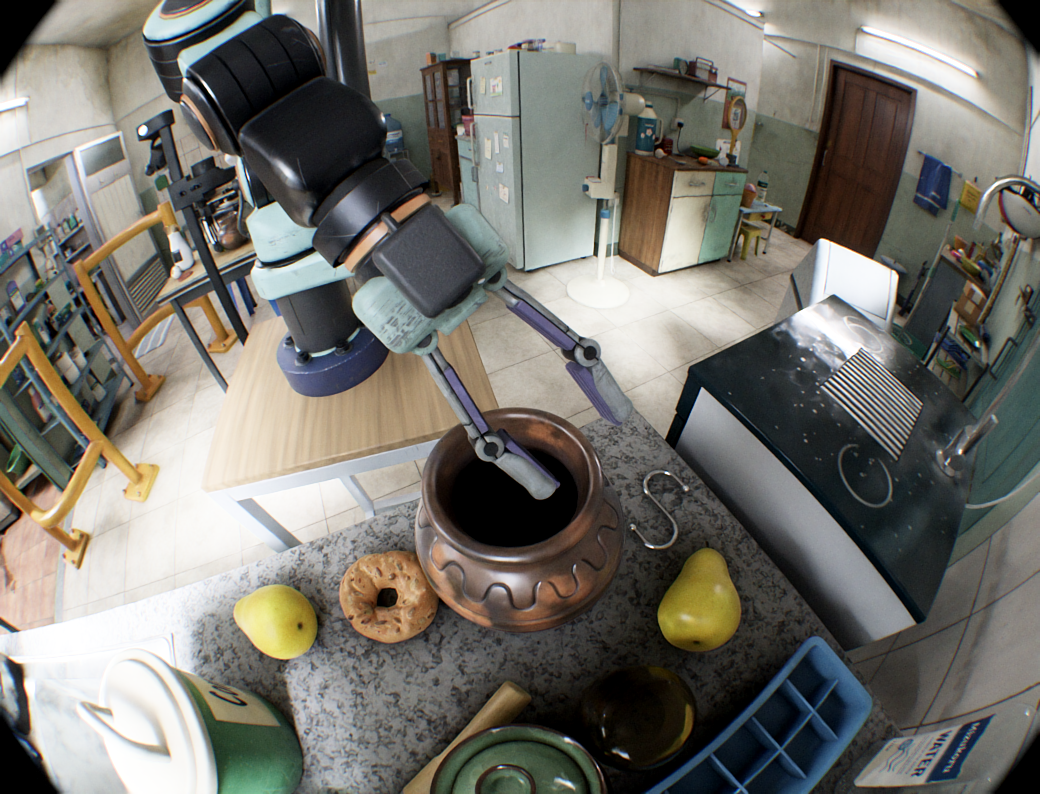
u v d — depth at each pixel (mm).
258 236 328
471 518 315
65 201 1456
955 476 237
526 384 1673
